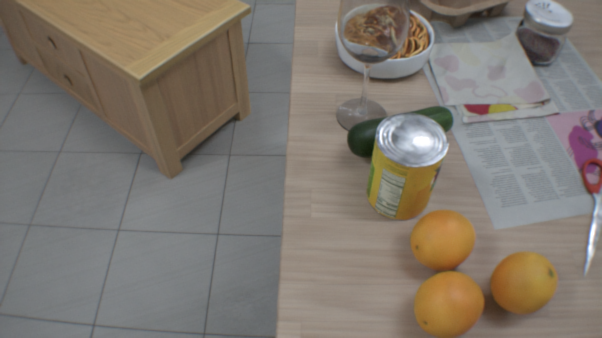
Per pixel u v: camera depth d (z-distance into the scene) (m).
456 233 0.466
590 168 0.596
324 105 0.673
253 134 1.800
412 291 0.493
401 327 0.467
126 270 1.433
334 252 0.524
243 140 1.781
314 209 0.561
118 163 1.711
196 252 1.478
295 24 0.802
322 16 0.816
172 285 1.404
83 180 1.660
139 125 1.540
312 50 0.754
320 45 0.763
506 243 0.528
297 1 0.848
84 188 1.637
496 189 0.576
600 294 0.481
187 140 1.639
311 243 0.532
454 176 0.591
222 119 1.737
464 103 0.669
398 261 0.516
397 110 0.667
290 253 0.524
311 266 0.513
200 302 1.370
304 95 0.687
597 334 0.451
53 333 1.290
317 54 0.748
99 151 1.749
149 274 1.426
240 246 1.493
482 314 0.473
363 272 0.508
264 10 2.340
